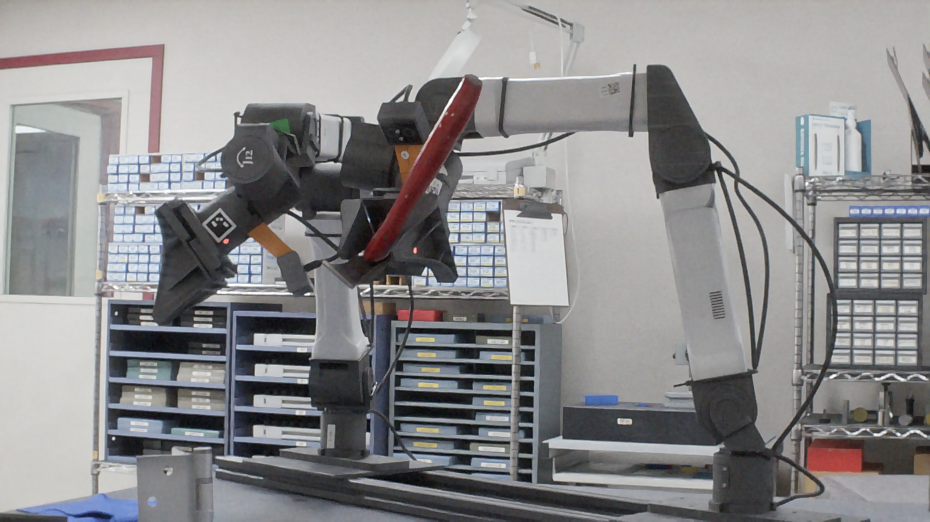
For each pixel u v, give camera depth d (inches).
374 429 154.57
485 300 175.49
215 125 191.67
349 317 64.76
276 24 189.11
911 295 134.79
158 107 194.84
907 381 132.96
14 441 201.58
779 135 163.16
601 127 51.59
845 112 144.06
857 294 136.73
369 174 52.38
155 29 196.49
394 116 49.10
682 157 49.65
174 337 180.97
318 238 63.68
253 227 52.71
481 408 152.28
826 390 159.31
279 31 188.86
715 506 49.65
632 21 170.64
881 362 135.49
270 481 66.30
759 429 161.91
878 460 156.56
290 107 53.60
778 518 47.88
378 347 155.72
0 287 203.86
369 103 183.12
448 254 49.73
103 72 199.42
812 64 162.17
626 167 169.83
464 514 56.49
